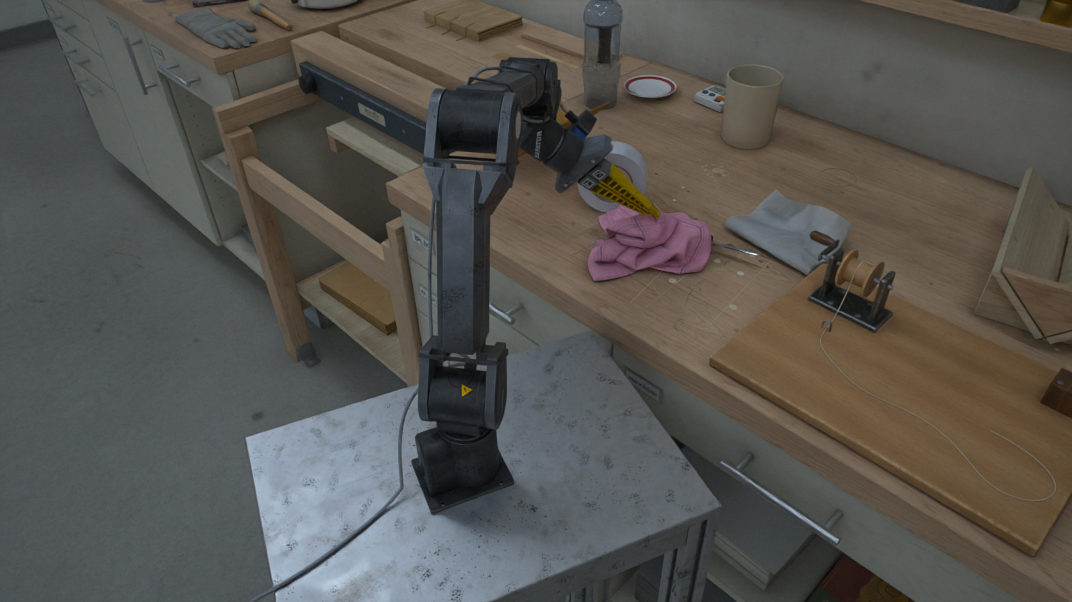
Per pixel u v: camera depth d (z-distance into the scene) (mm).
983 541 798
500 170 733
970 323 1059
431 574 800
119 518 1900
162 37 2001
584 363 1039
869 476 863
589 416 966
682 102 1603
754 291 1119
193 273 2669
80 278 2655
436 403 800
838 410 916
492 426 804
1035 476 838
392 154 1737
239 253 2554
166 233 2861
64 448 2074
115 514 1909
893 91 1409
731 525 1293
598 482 888
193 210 2624
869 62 1416
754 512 1312
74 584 1764
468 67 1758
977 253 1184
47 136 3474
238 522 1887
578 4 1863
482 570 803
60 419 2155
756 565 1247
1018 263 1030
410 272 1517
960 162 1381
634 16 1757
